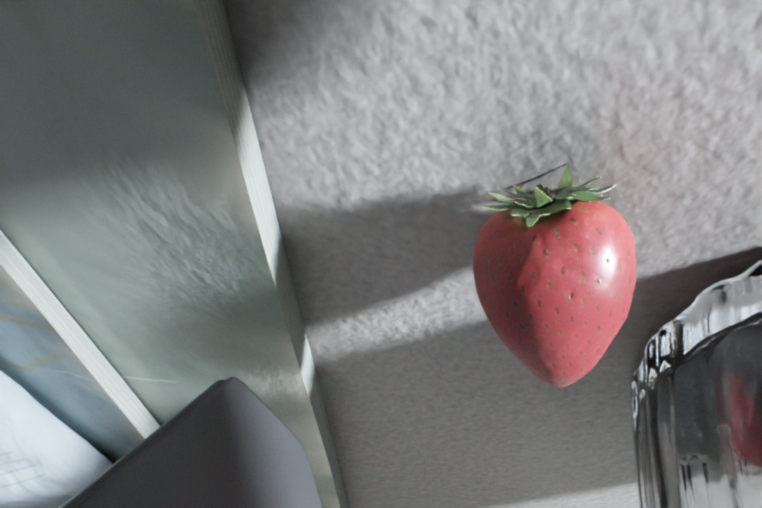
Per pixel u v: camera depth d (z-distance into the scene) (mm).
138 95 84
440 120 93
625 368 144
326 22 82
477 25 82
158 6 73
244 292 114
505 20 81
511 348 101
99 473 171
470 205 105
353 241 113
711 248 112
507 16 80
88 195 101
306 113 93
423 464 192
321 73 88
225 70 82
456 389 154
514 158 97
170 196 98
